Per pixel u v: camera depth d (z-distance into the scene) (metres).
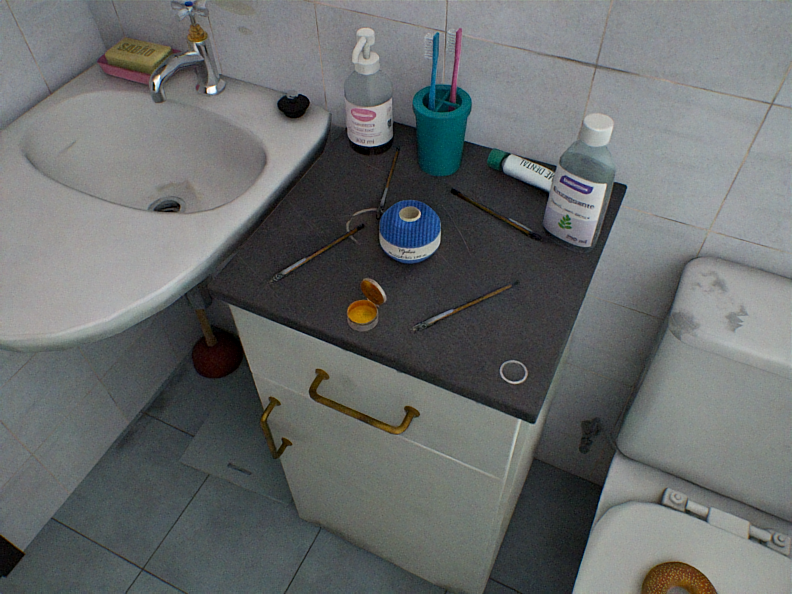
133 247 0.849
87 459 1.534
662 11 0.733
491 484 0.858
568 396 1.321
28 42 1.059
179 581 1.392
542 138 0.919
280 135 0.995
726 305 0.855
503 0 0.804
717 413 0.929
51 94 1.128
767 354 0.811
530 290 0.790
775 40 0.704
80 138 1.098
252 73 1.078
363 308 0.772
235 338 1.797
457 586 1.219
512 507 1.215
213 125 1.051
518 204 0.887
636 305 1.063
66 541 1.451
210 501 1.503
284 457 1.143
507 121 0.924
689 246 0.937
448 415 0.780
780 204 0.832
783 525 1.044
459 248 0.837
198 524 1.469
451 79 0.917
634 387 1.120
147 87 1.084
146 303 0.799
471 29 0.850
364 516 1.175
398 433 0.793
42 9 1.063
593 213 0.772
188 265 0.827
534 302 0.778
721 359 0.850
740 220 0.873
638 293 1.043
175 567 1.411
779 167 0.799
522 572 1.390
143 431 1.621
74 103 1.071
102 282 0.811
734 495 1.054
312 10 0.939
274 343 0.849
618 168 0.899
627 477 1.099
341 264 0.823
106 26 1.156
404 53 0.921
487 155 0.955
